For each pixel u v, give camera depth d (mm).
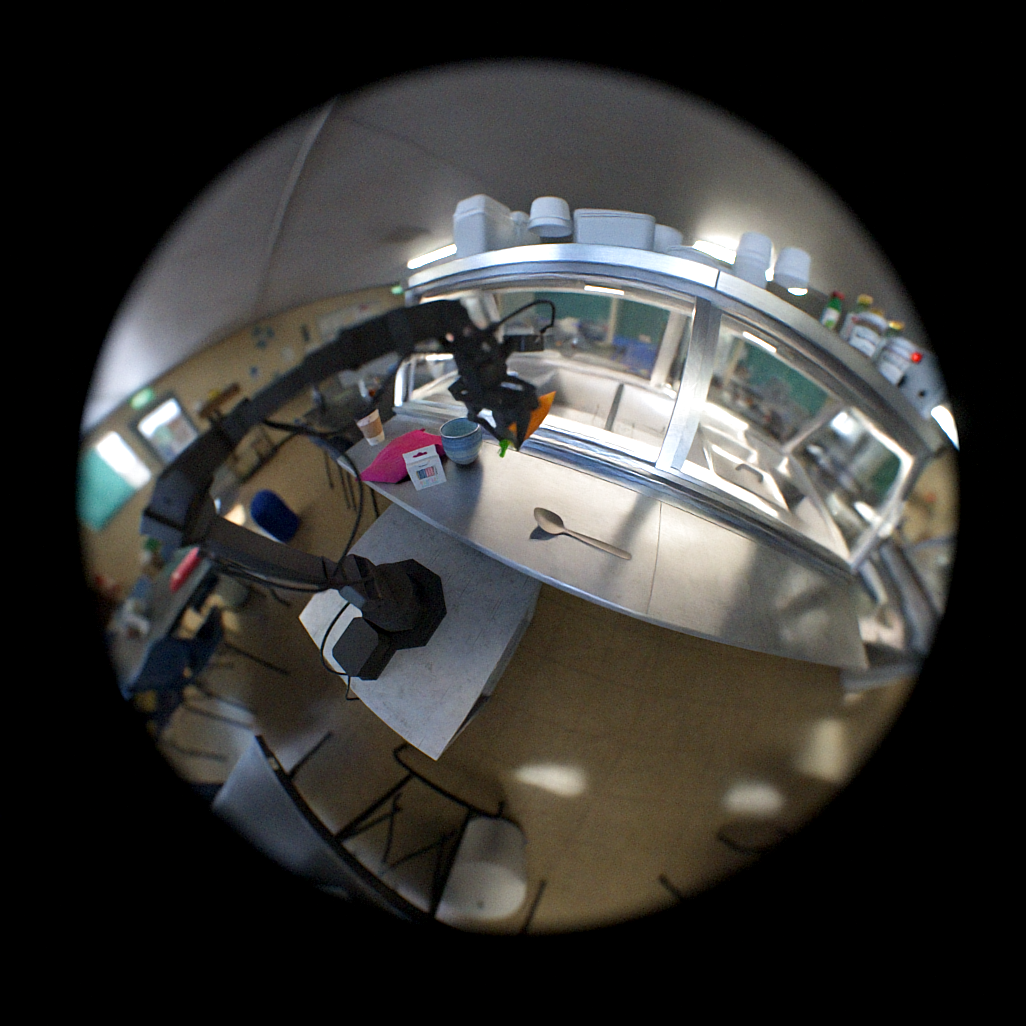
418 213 714
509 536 354
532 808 315
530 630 982
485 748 554
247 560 112
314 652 741
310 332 2138
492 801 343
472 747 553
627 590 283
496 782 422
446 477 452
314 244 534
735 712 439
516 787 404
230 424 67
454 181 423
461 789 380
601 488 425
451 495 417
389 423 645
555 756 520
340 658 252
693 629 225
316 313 2022
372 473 438
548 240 1607
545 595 1110
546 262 311
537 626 995
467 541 359
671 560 309
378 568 352
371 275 1927
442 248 1642
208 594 423
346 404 1278
